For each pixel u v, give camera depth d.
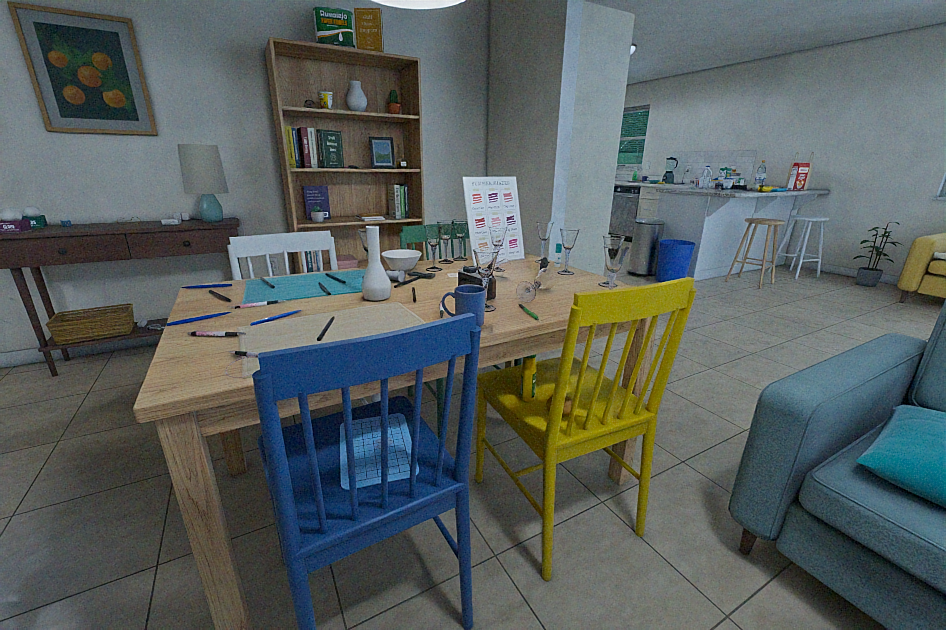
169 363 0.856
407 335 0.699
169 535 1.338
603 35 2.738
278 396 0.630
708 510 1.461
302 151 2.605
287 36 2.585
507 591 1.175
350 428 0.724
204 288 1.365
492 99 3.285
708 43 4.535
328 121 2.828
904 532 0.888
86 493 1.502
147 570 1.222
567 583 1.199
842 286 4.286
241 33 2.473
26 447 1.738
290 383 0.631
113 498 1.481
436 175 3.328
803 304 3.700
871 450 0.996
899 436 1.000
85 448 1.737
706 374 2.424
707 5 3.475
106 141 2.329
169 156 2.483
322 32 2.470
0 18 2.015
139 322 2.536
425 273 1.515
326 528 0.812
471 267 1.282
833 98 4.580
